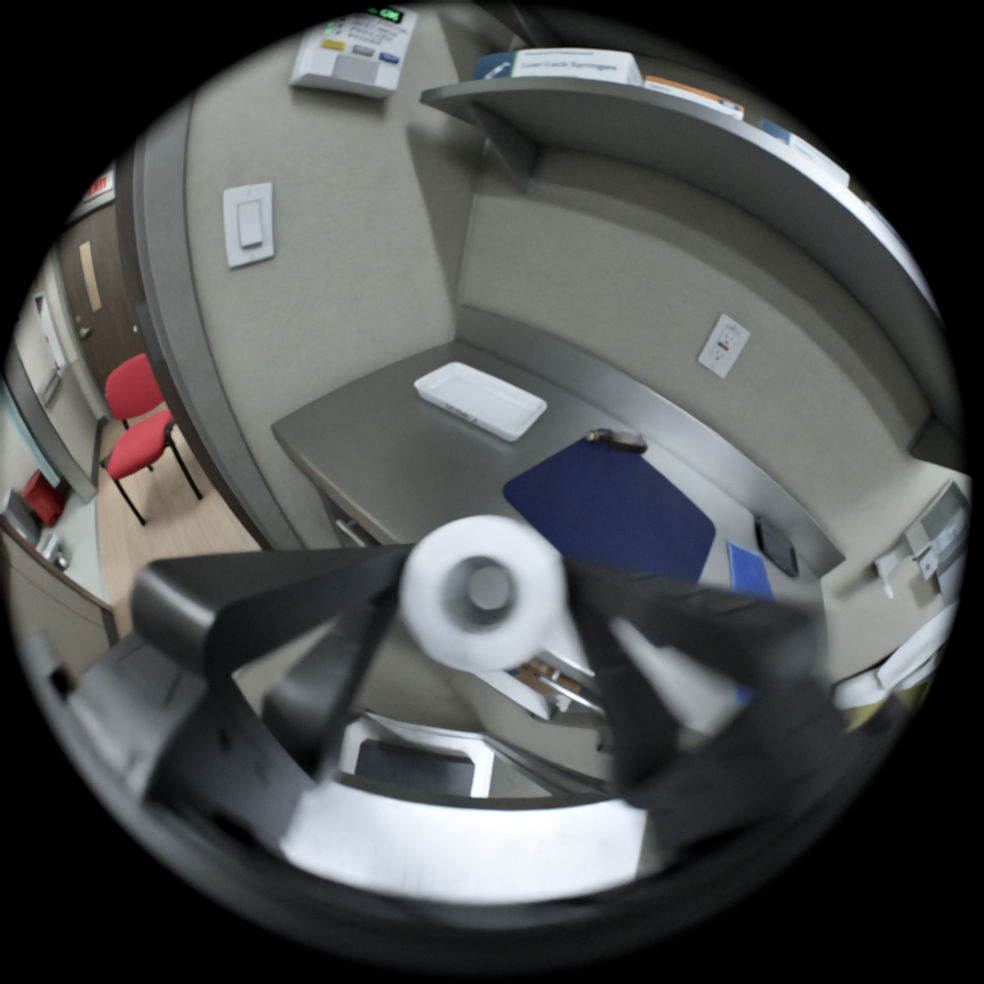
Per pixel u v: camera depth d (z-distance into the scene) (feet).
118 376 2.200
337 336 1.495
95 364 2.979
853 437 0.836
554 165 1.080
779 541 1.462
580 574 0.247
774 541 1.453
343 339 1.547
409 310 1.847
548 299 1.791
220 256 0.640
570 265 1.543
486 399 1.751
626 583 0.175
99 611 1.592
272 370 1.251
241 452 1.297
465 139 1.005
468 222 1.645
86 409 2.980
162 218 0.287
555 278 1.661
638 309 1.485
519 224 1.507
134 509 2.824
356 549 0.220
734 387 1.363
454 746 2.211
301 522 2.105
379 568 0.212
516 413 1.708
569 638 0.918
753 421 1.380
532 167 1.140
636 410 1.832
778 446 1.321
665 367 1.607
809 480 1.228
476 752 2.195
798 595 1.171
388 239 1.294
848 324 0.559
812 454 1.142
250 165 0.420
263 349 1.131
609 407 1.947
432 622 0.238
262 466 1.519
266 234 0.734
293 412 1.418
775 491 1.404
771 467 1.423
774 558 1.312
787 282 0.749
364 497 1.153
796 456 1.245
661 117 0.304
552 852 0.404
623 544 1.220
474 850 0.407
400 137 0.770
